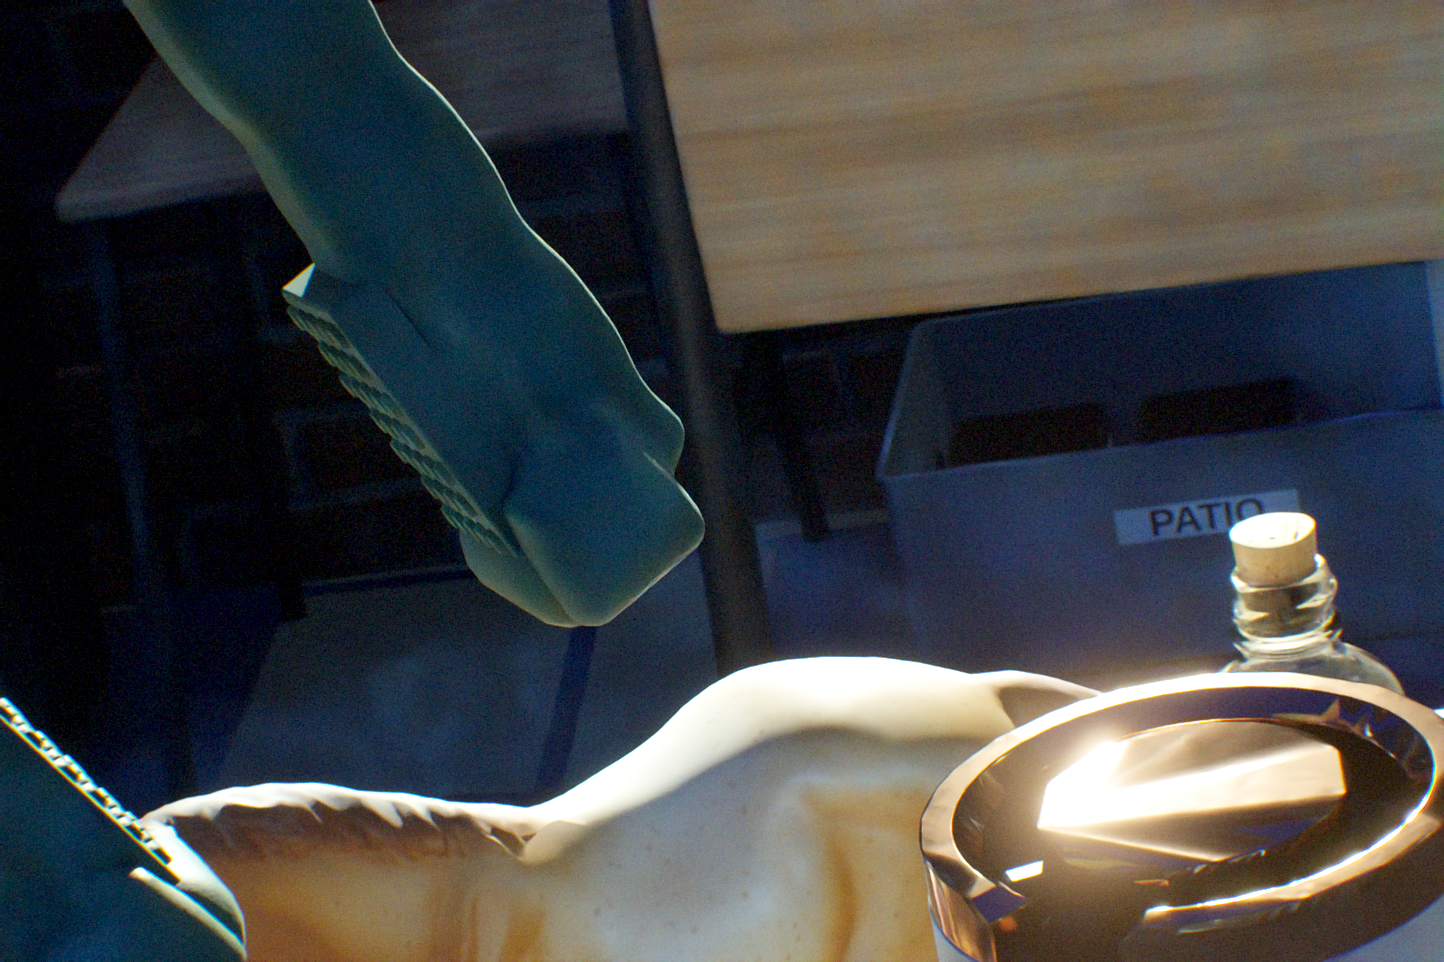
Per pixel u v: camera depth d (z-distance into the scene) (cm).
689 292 136.6
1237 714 43.4
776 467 311.5
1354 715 42.7
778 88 133.6
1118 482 270.7
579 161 304.4
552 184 305.3
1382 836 43.1
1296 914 39.0
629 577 38.9
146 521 267.2
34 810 38.1
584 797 63.9
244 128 38.3
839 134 133.7
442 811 61.7
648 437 39.6
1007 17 131.0
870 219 134.6
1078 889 40.9
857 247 135.1
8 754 38.0
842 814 63.7
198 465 288.3
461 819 61.8
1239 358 297.6
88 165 265.4
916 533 273.9
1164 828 40.8
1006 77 131.8
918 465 288.7
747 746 64.0
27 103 308.4
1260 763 41.8
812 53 132.8
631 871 63.0
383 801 61.2
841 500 311.8
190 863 39.3
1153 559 272.5
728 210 135.6
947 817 41.9
